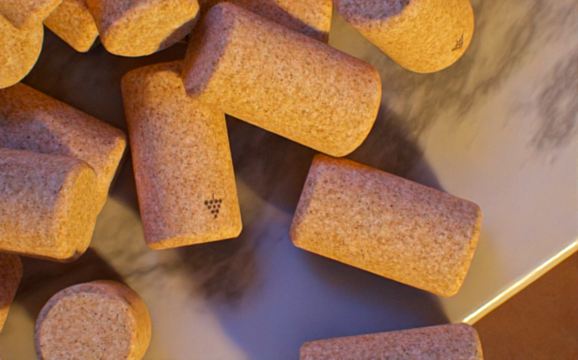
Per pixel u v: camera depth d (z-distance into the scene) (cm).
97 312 39.2
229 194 41.9
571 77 43.9
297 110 40.4
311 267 43.7
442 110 43.8
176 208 41.3
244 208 43.7
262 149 43.8
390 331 42.3
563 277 131.6
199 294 43.6
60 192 39.1
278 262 43.7
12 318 43.6
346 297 43.7
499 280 43.7
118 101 43.8
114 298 39.3
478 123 43.8
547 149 43.8
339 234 41.5
